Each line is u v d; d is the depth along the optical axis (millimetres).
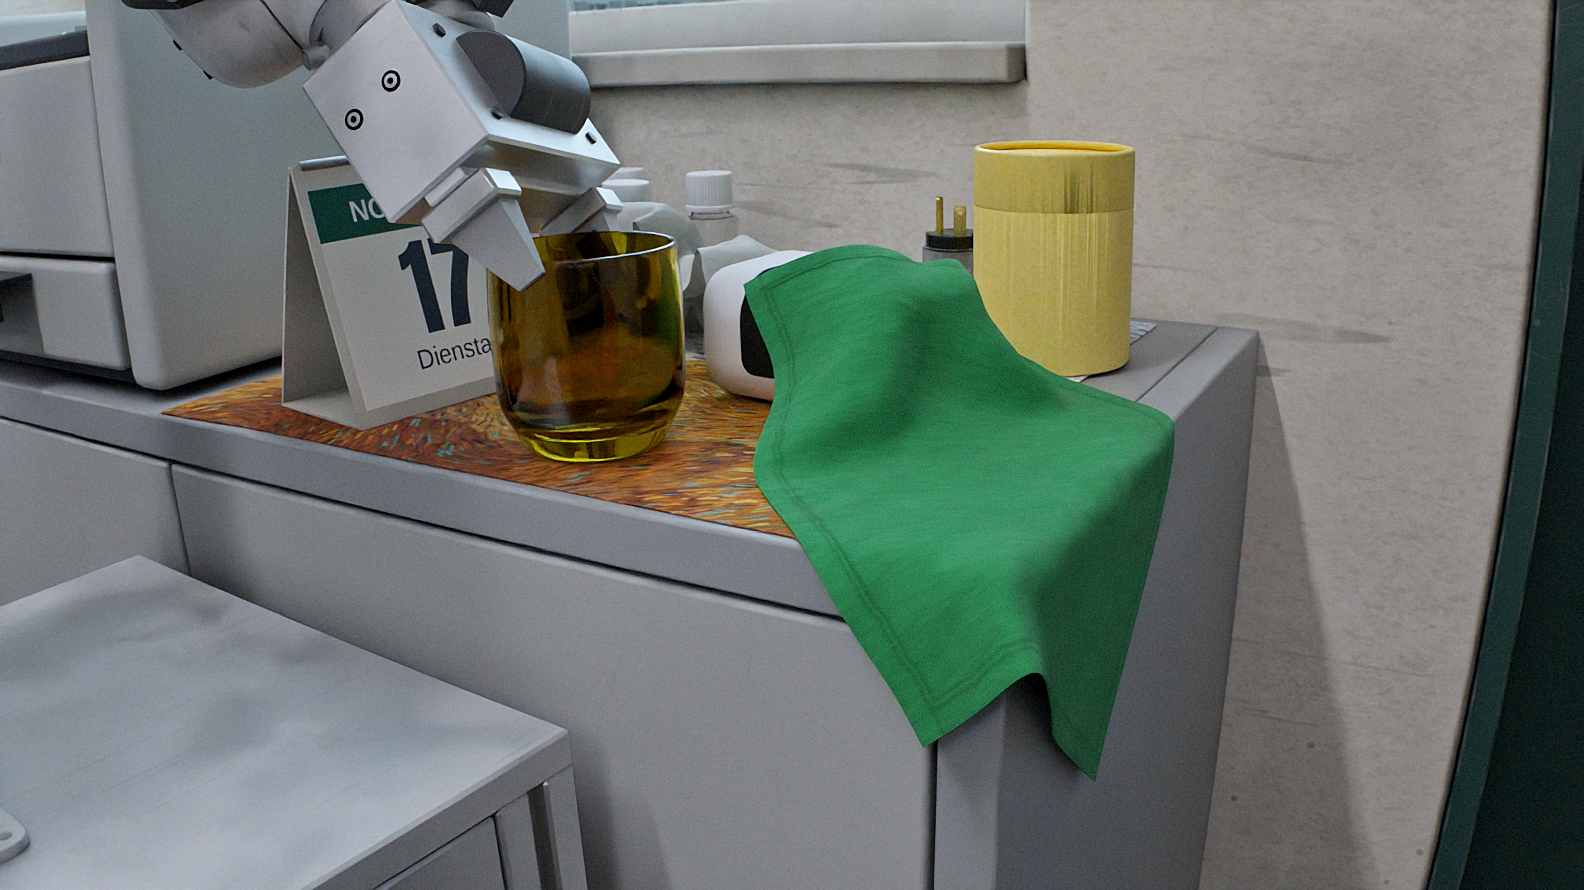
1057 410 563
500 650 528
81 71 598
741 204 878
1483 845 977
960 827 432
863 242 838
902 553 417
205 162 637
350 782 437
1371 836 768
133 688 503
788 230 865
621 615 485
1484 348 655
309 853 395
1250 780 803
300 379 620
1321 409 714
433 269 609
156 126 607
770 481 487
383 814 418
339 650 537
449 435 564
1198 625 674
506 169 490
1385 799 756
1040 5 730
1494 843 972
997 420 544
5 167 664
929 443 518
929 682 404
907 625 407
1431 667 719
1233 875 828
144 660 528
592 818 530
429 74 454
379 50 458
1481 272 645
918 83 789
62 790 427
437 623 545
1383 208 663
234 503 603
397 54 456
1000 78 737
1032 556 413
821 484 484
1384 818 760
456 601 534
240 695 498
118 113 591
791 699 454
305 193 562
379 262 587
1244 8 670
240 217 662
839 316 531
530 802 470
